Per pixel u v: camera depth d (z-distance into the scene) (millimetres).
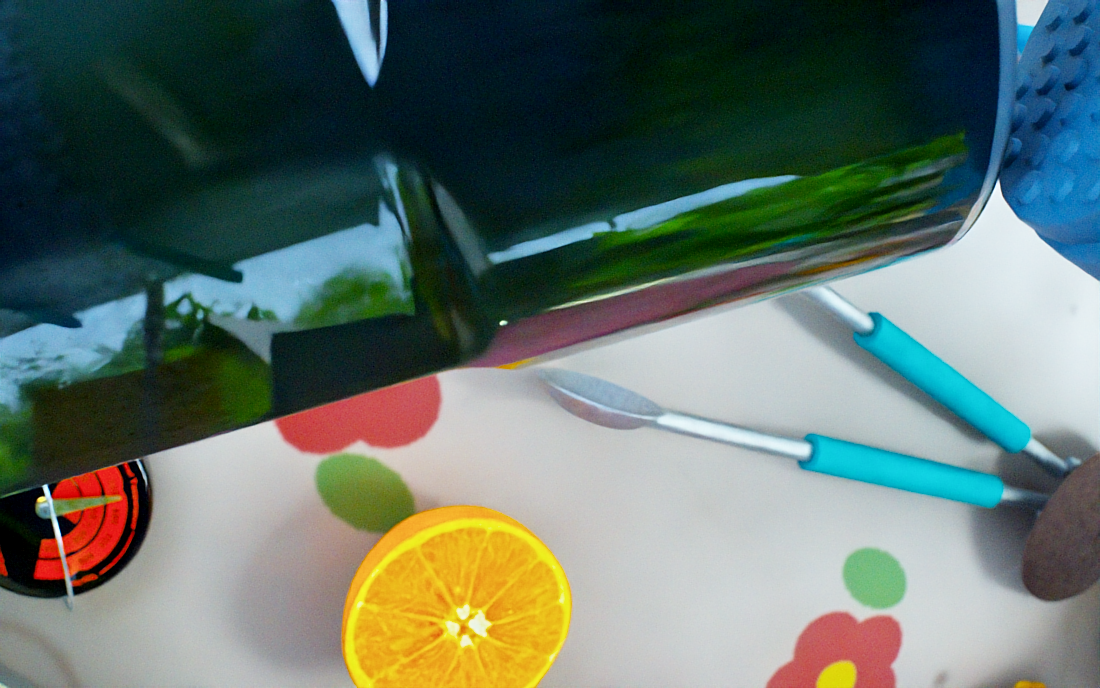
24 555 321
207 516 348
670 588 412
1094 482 434
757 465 410
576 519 391
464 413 368
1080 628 497
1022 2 399
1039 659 492
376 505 366
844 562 436
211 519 349
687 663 424
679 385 391
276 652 367
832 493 425
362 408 356
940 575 456
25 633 337
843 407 417
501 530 346
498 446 375
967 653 474
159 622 351
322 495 359
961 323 426
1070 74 94
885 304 411
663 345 385
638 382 386
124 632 348
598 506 393
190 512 346
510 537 348
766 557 423
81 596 341
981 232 418
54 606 338
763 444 384
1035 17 403
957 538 453
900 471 409
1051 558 442
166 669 356
